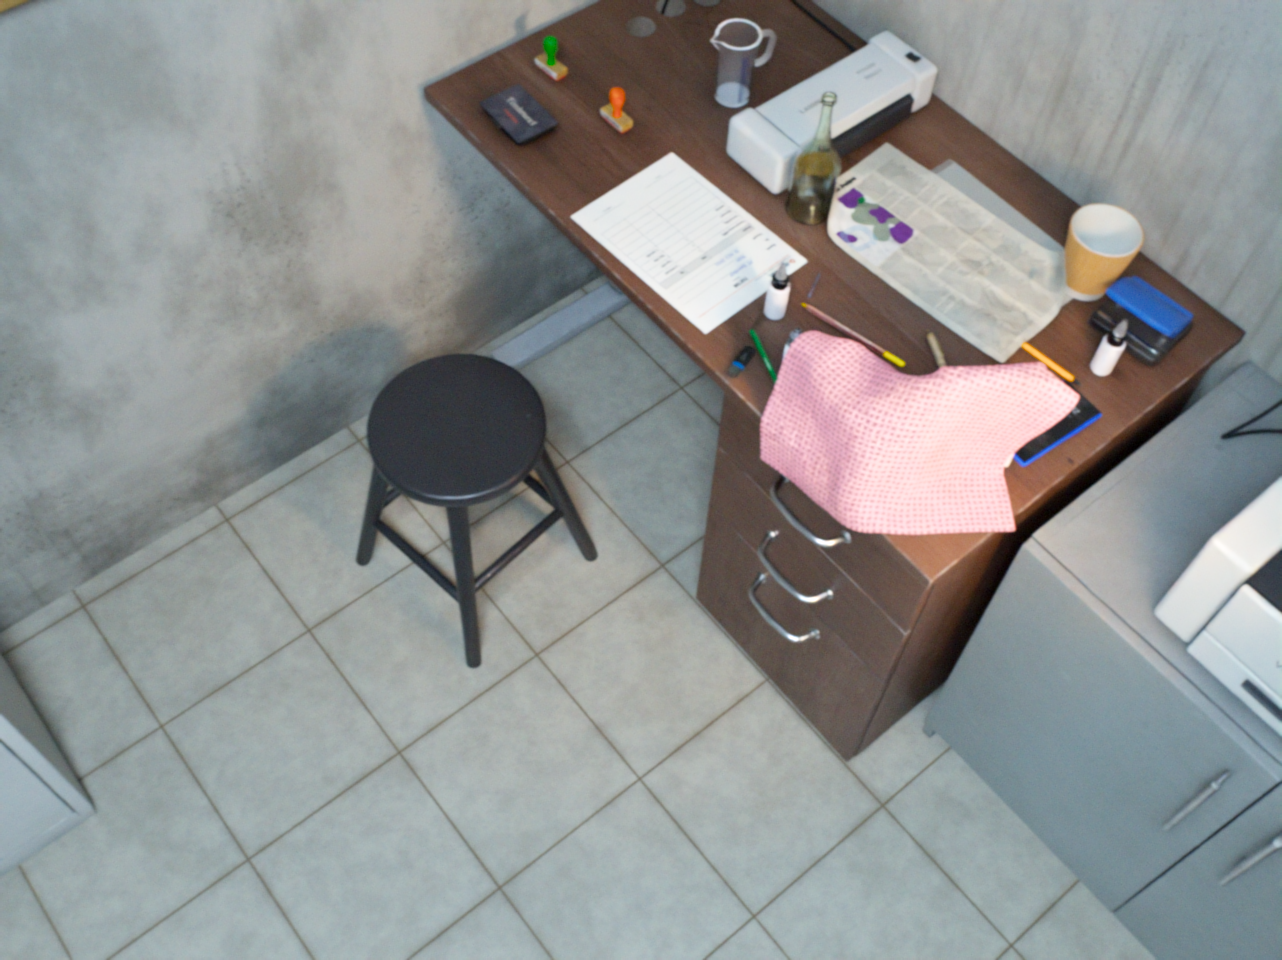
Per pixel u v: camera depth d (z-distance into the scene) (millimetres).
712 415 2696
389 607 2440
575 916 2149
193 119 1889
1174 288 1938
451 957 2109
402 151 2214
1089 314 1906
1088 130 1938
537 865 2192
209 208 2023
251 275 2182
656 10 2240
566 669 2384
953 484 1731
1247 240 1817
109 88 1765
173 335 2159
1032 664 1885
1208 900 1846
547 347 2741
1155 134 1845
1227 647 1582
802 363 1716
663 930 2142
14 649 2372
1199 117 1772
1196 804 1666
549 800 2252
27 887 2148
